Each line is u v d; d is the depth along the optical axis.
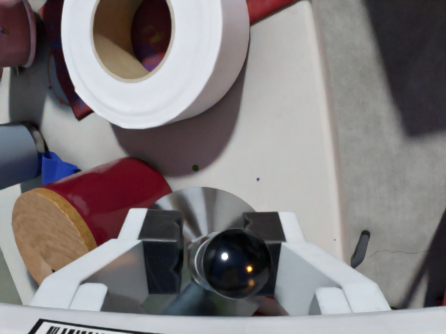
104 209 0.270
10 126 0.393
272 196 0.302
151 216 0.090
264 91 0.278
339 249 0.289
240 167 0.308
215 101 0.286
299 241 0.082
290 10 0.250
